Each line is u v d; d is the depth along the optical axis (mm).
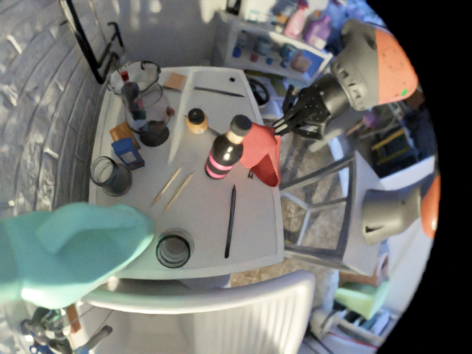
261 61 807
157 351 372
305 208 1071
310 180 748
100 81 516
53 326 124
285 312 272
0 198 171
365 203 328
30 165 267
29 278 57
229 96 425
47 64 251
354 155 400
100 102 640
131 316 512
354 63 85
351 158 418
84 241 158
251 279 1071
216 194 359
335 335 483
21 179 238
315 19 380
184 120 404
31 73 208
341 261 305
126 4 508
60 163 391
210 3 546
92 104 562
